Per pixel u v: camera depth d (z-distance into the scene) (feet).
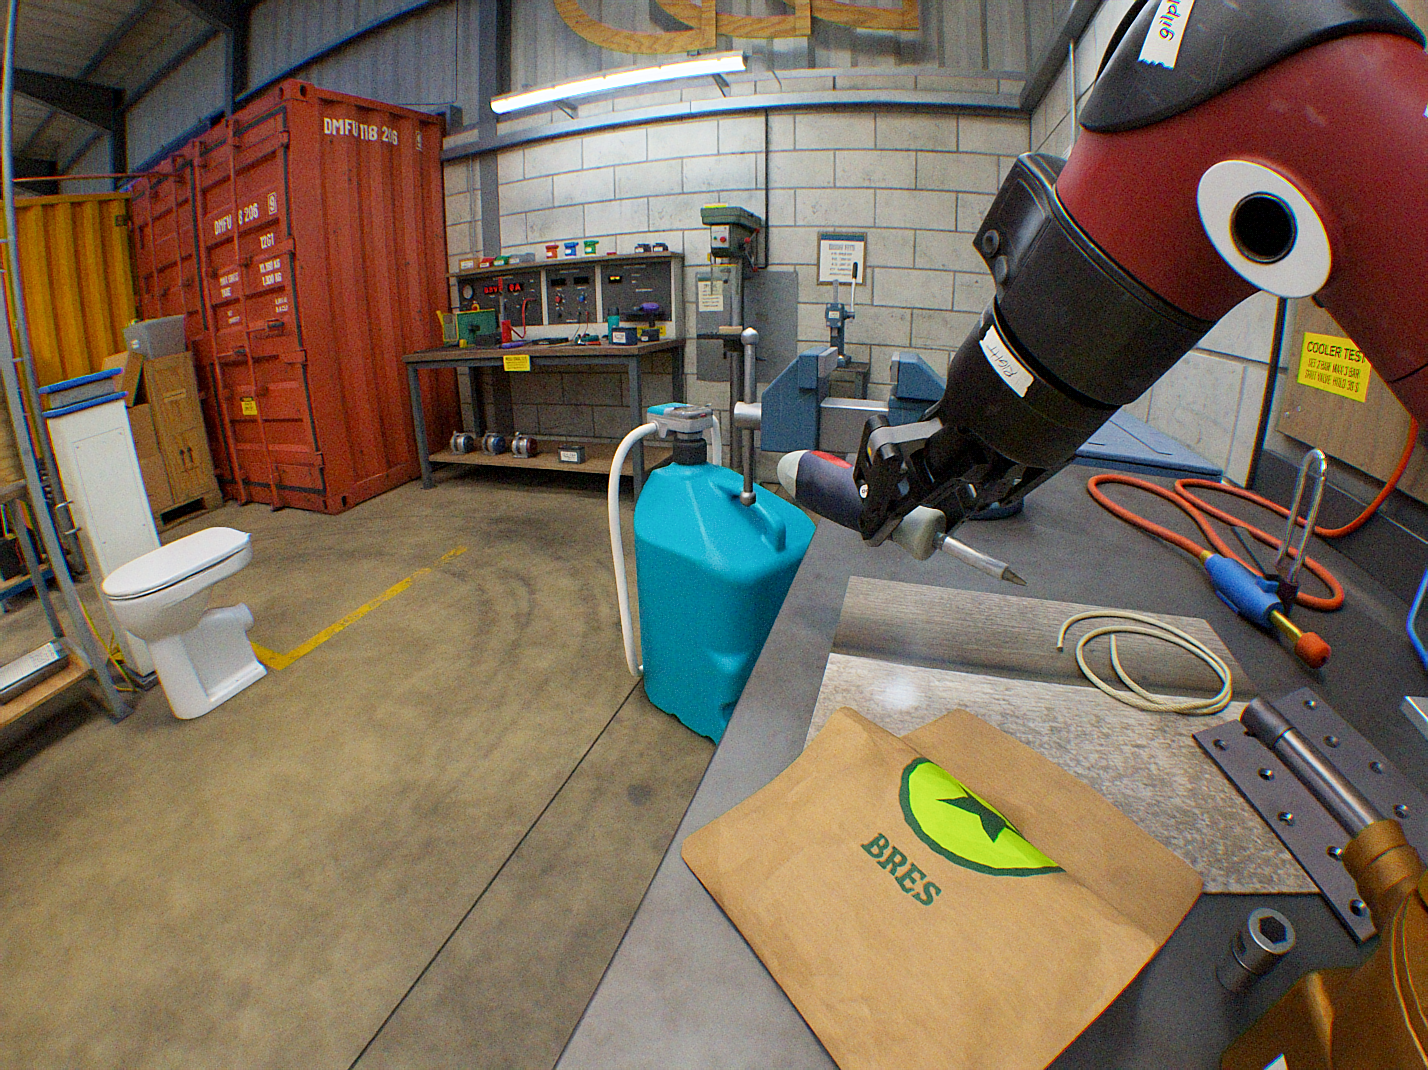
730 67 8.071
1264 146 0.345
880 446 0.907
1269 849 0.647
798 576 1.627
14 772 3.794
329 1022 2.636
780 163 9.938
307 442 10.584
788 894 0.644
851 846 0.653
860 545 1.817
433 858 3.955
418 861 3.912
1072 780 0.846
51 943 2.432
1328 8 0.233
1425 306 0.281
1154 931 0.584
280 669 6.094
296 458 10.895
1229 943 0.539
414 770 4.812
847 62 9.278
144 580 4.493
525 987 3.075
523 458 11.976
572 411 13.238
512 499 11.648
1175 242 0.474
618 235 11.424
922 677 1.168
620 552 5.244
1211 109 0.365
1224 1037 0.429
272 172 8.718
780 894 0.650
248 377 10.784
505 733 5.345
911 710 1.074
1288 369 2.143
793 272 10.637
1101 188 0.514
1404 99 0.223
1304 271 0.361
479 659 6.481
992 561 1.085
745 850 0.726
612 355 10.007
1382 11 0.207
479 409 13.763
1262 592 1.232
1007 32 8.120
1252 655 1.143
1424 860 0.481
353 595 7.863
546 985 3.101
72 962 2.381
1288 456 2.235
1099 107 0.477
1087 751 0.924
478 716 5.559
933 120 8.790
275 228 9.149
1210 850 0.679
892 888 0.593
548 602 7.731
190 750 4.668
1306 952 0.483
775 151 9.886
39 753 4.137
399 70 11.968
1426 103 0.211
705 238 10.916
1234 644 1.195
